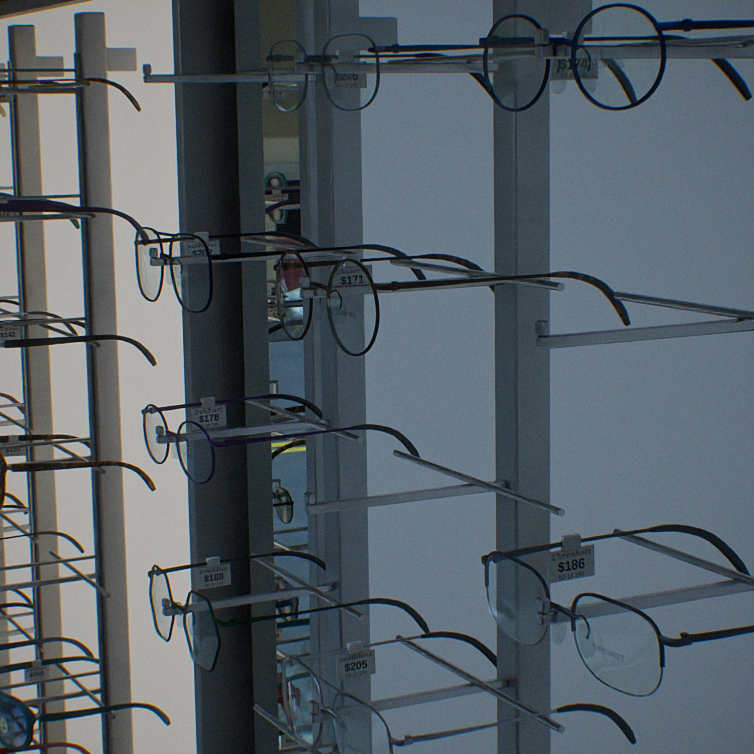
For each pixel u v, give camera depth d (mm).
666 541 883
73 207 1459
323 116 1086
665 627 890
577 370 944
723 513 840
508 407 913
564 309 951
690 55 675
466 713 1089
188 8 1418
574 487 956
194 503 1476
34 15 1805
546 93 891
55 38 1746
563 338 665
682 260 852
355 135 1087
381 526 1175
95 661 1675
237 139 1451
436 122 1061
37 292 1740
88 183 1526
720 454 838
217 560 1166
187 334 1457
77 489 1807
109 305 1548
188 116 1430
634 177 882
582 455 947
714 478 844
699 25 598
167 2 1456
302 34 1206
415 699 912
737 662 840
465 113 1029
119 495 1574
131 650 1689
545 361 912
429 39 1061
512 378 907
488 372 1030
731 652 843
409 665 1155
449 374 1073
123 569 1585
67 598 1874
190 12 1419
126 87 1566
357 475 1118
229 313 1468
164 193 1501
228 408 1479
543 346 662
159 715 1550
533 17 882
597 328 923
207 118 1437
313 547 1261
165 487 1561
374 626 1198
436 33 1052
